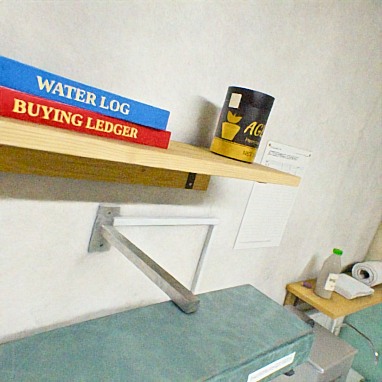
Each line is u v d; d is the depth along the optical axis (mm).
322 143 1221
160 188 797
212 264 1038
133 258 623
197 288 997
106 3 589
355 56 1153
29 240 636
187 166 498
